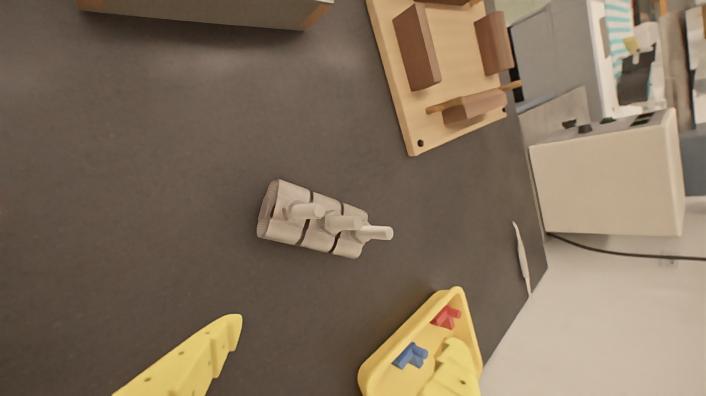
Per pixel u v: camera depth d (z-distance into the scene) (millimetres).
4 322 148
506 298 485
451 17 404
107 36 179
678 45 597
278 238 214
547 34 1019
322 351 261
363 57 312
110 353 172
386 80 332
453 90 396
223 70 220
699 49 976
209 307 206
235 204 221
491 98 394
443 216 386
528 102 849
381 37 317
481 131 463
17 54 156
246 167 228
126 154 181
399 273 328
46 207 159
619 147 518
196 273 202
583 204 586
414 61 322
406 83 335
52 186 161
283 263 242
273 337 234
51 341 158
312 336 256
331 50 285
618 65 1170
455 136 393
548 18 1003
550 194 623
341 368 273
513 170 529
